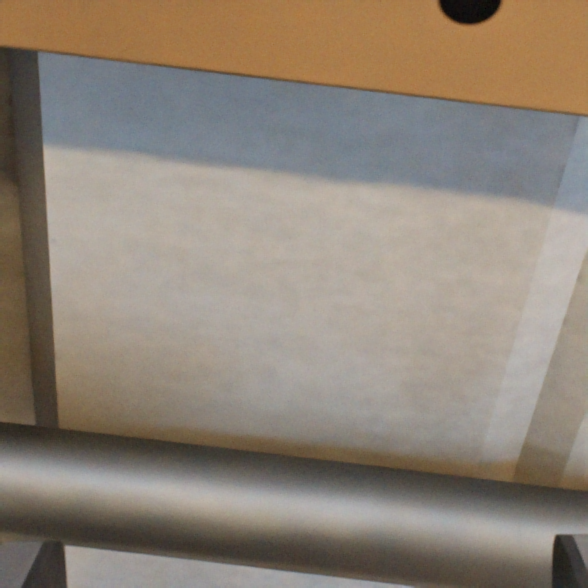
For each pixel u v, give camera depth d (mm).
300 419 211
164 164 178
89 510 200
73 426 217
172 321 198
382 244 184
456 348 197
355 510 201
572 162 172
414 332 196
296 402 209
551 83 134
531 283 187
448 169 174
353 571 203
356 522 200
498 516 202
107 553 241
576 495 207
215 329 199
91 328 201
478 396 204
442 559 201
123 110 172
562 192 176
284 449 217
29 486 200
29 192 197
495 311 191
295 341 199
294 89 168
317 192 179
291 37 133
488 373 200
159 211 183
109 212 184
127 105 171
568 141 170
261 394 208
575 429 208
